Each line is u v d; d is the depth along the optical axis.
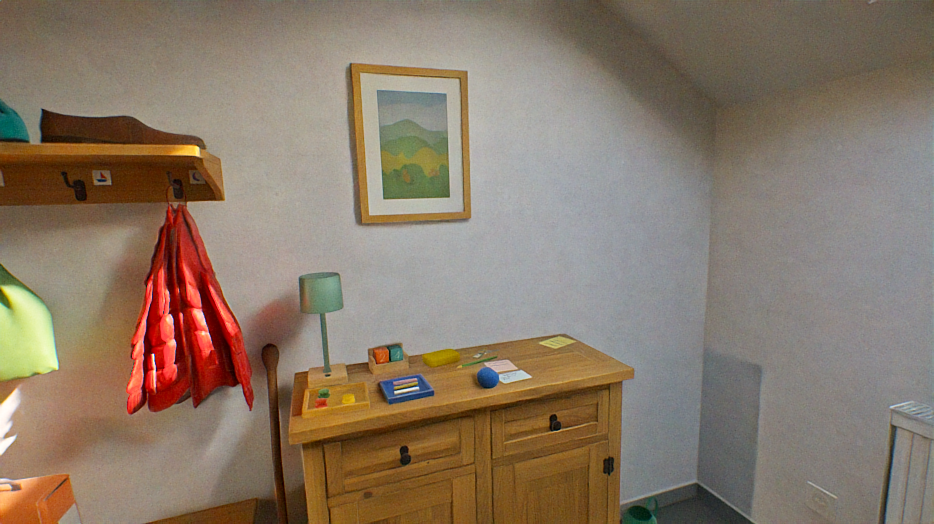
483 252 1.442
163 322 1.050
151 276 1.041
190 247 1.077
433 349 1.431
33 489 0.919
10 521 0.865
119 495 1.192
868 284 1.266
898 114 1.174
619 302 1.650
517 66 1.392
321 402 1.023
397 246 1.346
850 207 1.292
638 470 1.797
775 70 1.375
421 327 1.407
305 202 1.243
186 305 1.075
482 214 1.422
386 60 1.262
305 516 1.368
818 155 1.360
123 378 1.157
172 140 0.978
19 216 1.044
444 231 1.388
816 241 1.385
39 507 0.883
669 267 1.705
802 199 1.414
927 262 1.143
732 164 1.633
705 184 1.707
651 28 1.457
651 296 1.696
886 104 1.196
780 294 1.504
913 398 1.193
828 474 1.409
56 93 1.035
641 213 1.627
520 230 1.475
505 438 1.153
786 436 1.525
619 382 1.243
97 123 0.934
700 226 1.727
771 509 1.601
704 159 1.688
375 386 1.161
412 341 1.403
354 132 1.260
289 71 1.185
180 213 1.083
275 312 1.257
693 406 1.849
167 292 1.052
